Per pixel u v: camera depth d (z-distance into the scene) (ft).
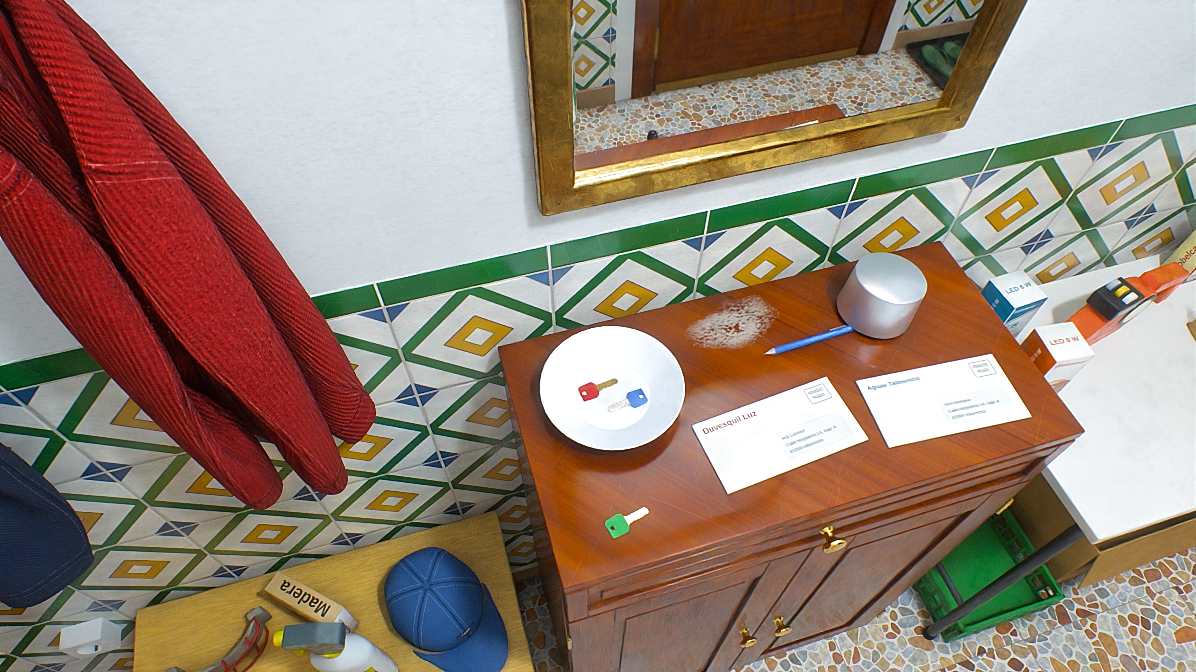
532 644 5.485
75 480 3.138
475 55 2.124
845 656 5.449
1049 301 4.194
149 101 1.844
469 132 2.328
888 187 3.179
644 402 3.017
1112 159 3.522
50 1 1.619
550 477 2.851
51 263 1.817
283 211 2.359
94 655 4.588
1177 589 5.744
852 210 3.237
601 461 2.891
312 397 2.706
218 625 4.128
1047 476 3.625
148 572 3.955
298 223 2.414
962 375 3.119
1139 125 3.362
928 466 2.886
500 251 2.798
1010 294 3.738
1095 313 3.816
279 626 4.127
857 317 3.180
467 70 2.155
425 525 4.503
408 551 4.375
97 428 2.916
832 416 3.003
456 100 2.223
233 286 2.157
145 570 3.928
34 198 1.709
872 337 3.239
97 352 2.083
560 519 2.754
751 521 2.754
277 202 2.325
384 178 2.373
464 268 2.804
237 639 4.086
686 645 4.064
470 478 4.186
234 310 2.183
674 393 2.967
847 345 3.213
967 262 3.897
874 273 3.140
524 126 2.372
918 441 2.948
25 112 1.657
